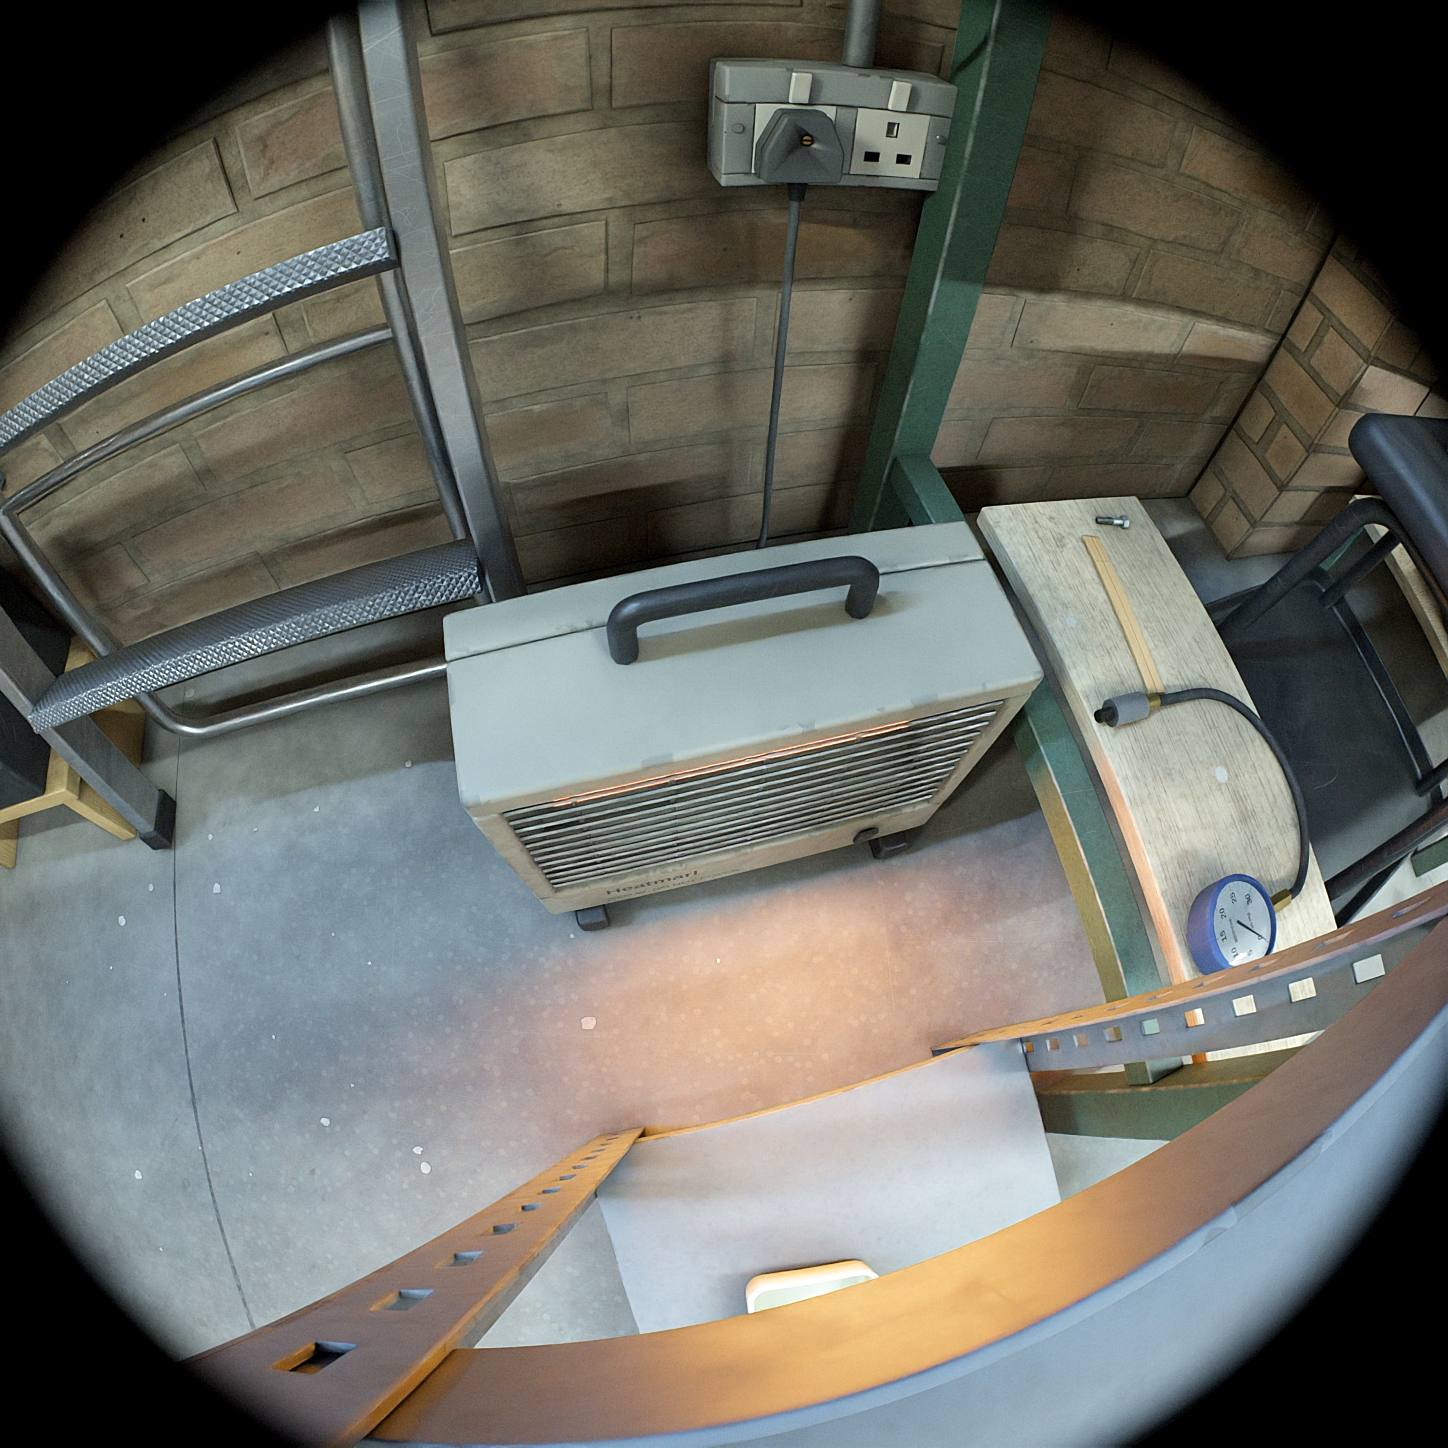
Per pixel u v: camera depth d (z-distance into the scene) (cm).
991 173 32.4
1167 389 61.4
